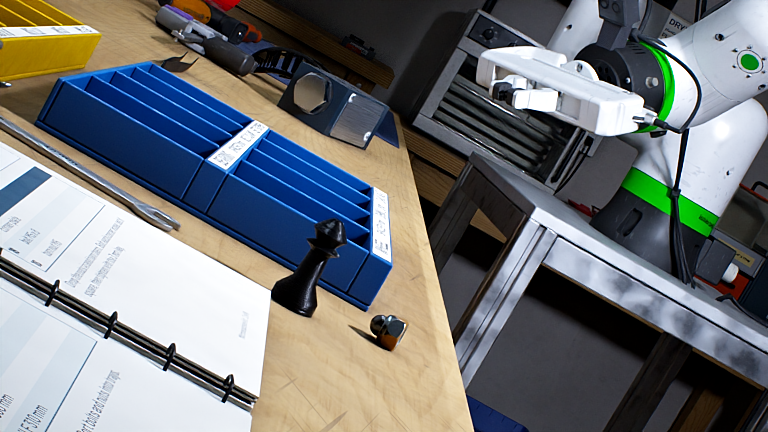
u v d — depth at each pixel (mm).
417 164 3688
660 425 4358
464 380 1730
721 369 4212
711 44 1580
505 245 1735
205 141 705
